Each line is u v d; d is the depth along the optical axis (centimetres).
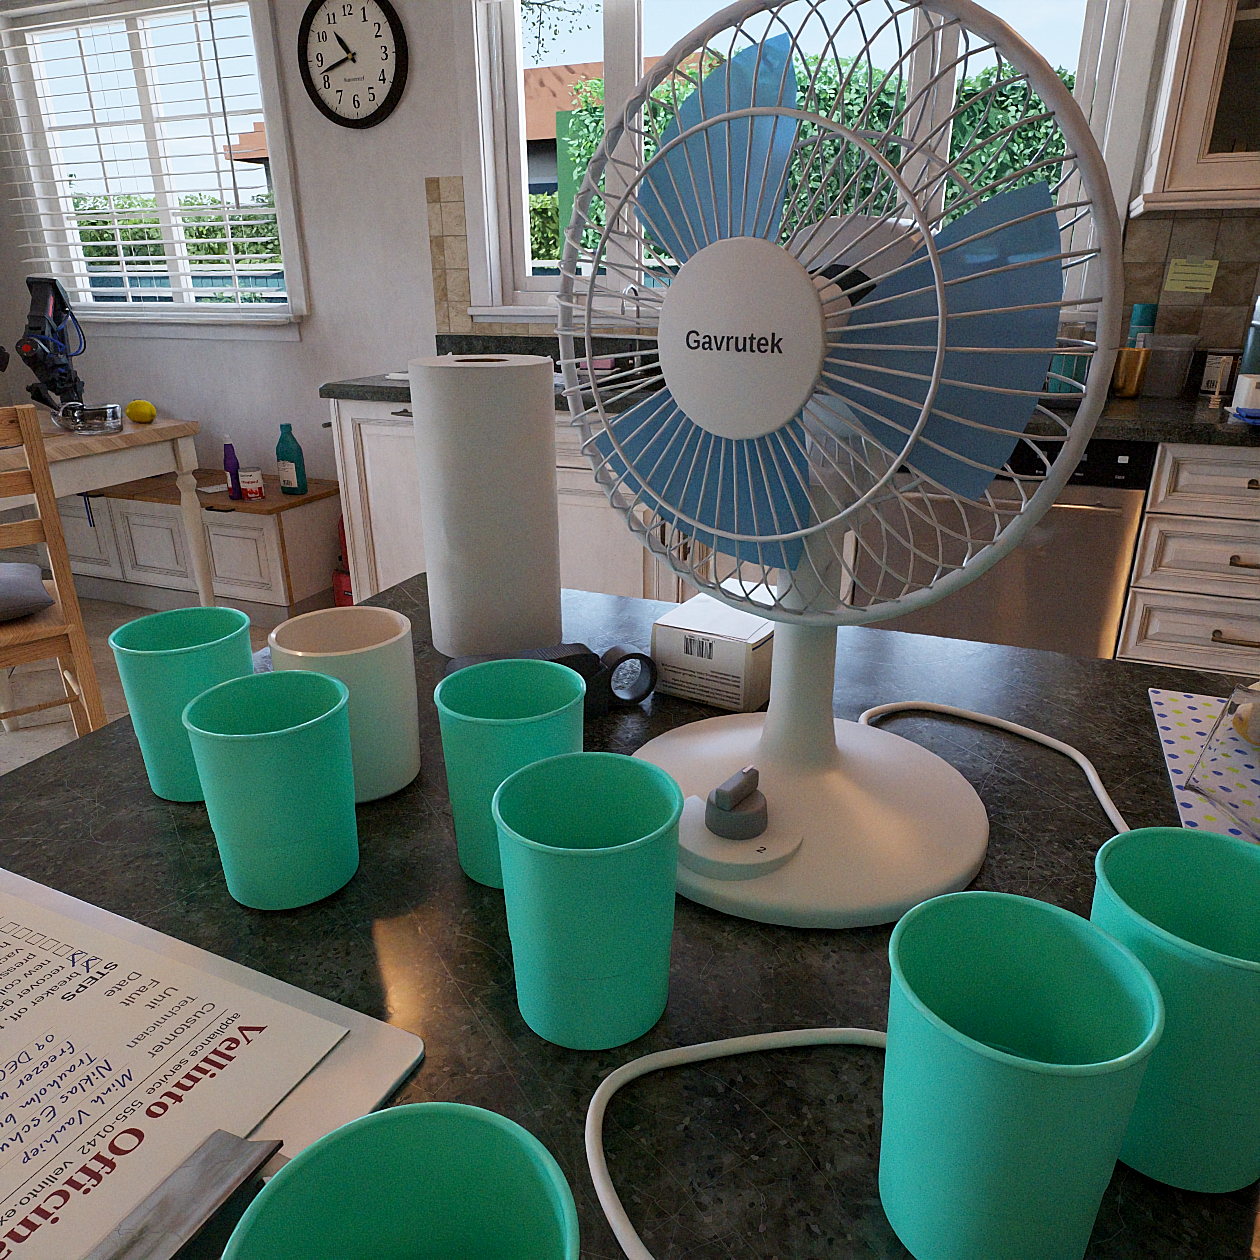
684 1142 33.3
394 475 272.4
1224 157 196.9
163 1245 27.8
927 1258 28.7
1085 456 200.3
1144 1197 31.2
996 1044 32.4
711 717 65.1
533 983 36.8
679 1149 33.0
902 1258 29.3
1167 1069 29.6
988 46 32.6
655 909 35.7
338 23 295.8
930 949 30.9
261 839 43.5
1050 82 32.1
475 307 308.1
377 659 51.7
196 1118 33.7
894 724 64.0
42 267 378.5
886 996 39.9
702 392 39.4
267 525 322.6
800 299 35.6
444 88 291.5
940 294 32.9
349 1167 22.7
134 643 55.4
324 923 44.6
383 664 52.1
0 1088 35.0
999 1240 26.9
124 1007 38.8
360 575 290.5
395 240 315.8
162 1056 36.4
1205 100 194.7
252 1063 36.0
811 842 46.3
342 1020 38.3
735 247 36.6
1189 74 194.4
